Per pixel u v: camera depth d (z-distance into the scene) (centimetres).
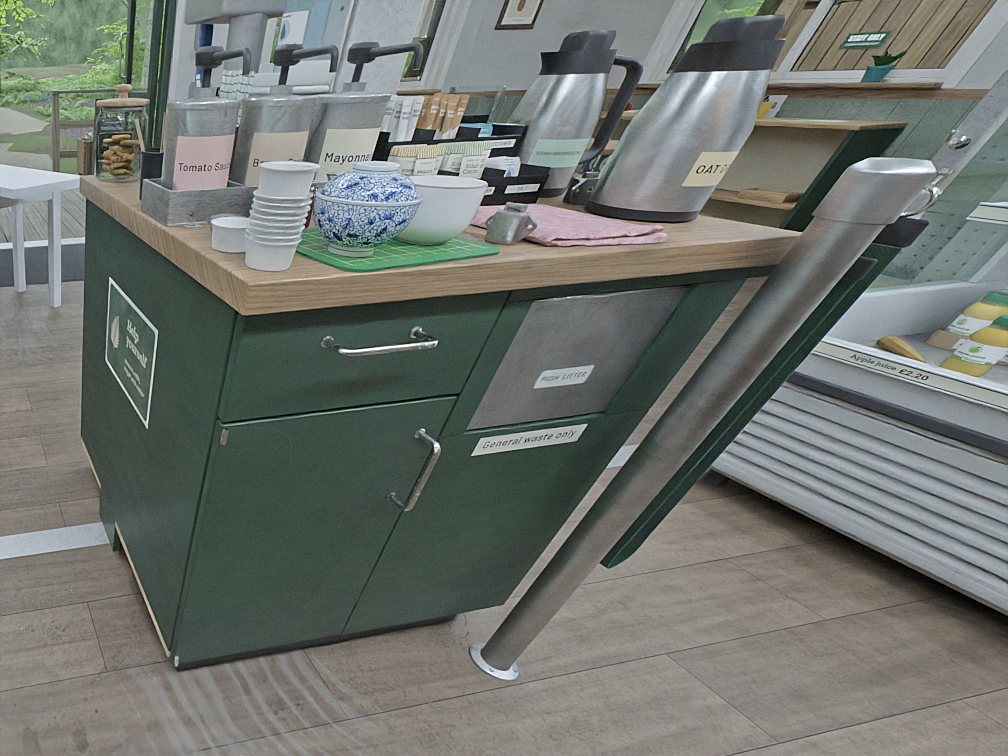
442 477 83.0
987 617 115.1
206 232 75.3
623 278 64.7
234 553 84.6
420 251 63.0
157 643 115.6
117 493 126.9
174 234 74.8
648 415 184.8
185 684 107.6
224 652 101.1
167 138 77.8
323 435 73.3
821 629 113.8
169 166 78.6
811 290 62.3
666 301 71.0
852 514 126.2
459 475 83.4
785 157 296.6
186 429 80.5
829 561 129.1
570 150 84.0
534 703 102.3
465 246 64.3
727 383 69.8
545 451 83.8
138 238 92.3
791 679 104.8
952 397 111.2
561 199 87.0
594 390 78.4
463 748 95.9
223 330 65.4
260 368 65.0
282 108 73.7
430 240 64.0
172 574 94.2
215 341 67.9
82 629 119.1
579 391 78.0
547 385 76.0
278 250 57.5
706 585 124.2
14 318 278.9
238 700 104.5
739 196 300.9
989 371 119.8
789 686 103.7
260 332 62.0
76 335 257.8
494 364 71.4
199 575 86.2
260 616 96.3
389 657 111.2
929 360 124.9
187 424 79.9
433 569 97.5
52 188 207.5
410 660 110.5
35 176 221.9
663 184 70.4
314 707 102.9
